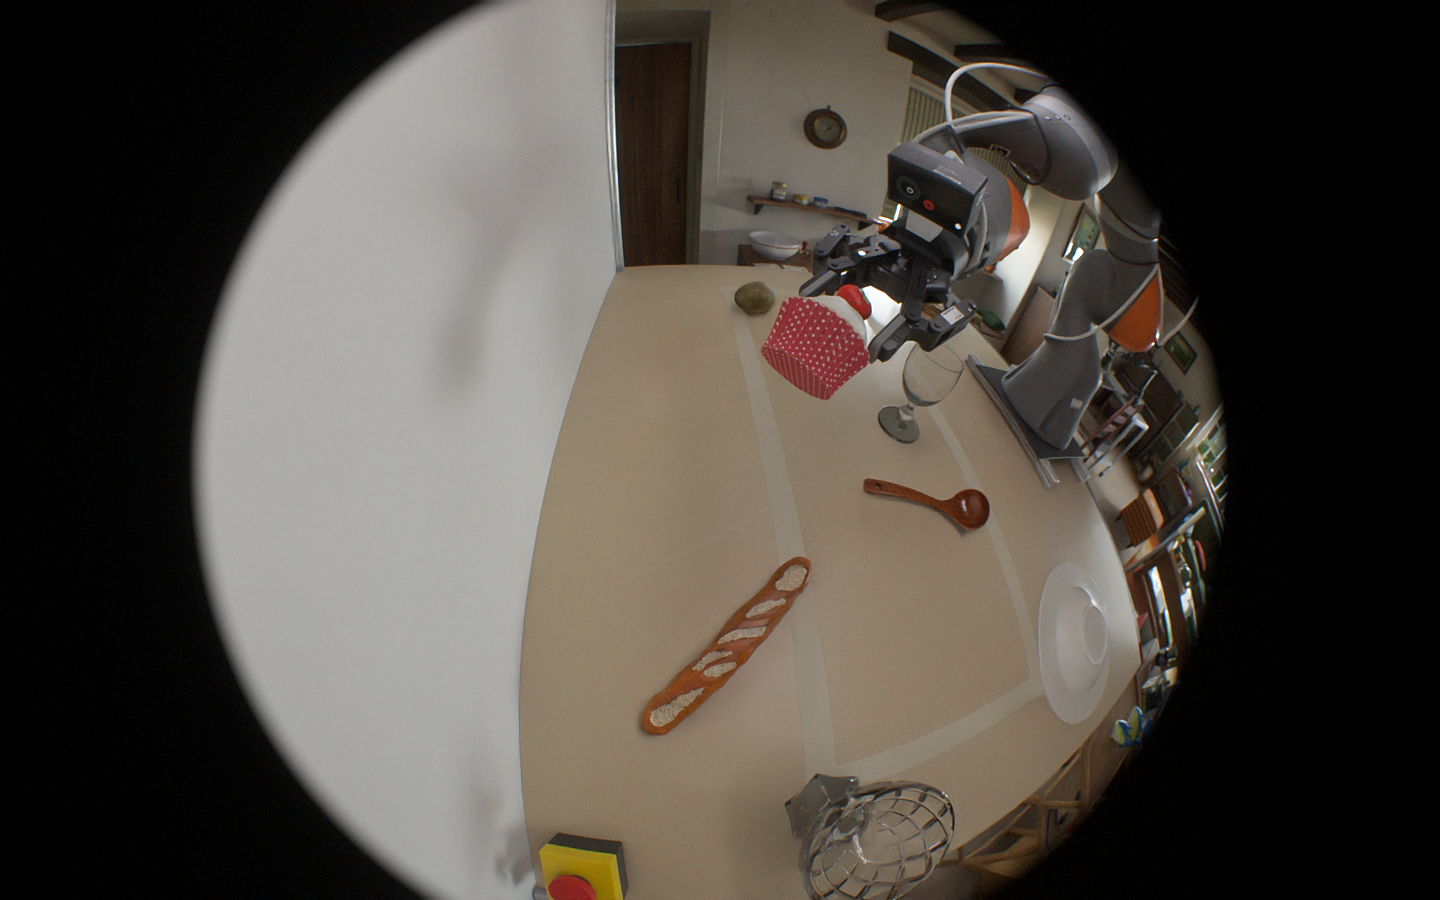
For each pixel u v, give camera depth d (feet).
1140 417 3.603
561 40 0.527
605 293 2.361
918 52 1.379
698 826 0.629
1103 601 0.955
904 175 0.460
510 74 0.421
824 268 0.697
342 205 0.193
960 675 0.900
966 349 2.350
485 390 0.851
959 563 1.191
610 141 1.720
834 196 3.883
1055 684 0.753
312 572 0.242
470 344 0.745
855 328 0.567
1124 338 0.793
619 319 2.149
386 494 0.453
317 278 0.209
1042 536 1.258
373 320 0.376
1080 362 1.160
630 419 1.587
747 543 1.243
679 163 4.393
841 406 1.720
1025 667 0.860
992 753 0.660
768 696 0.915
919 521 1.317
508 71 0.402
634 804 0.666
